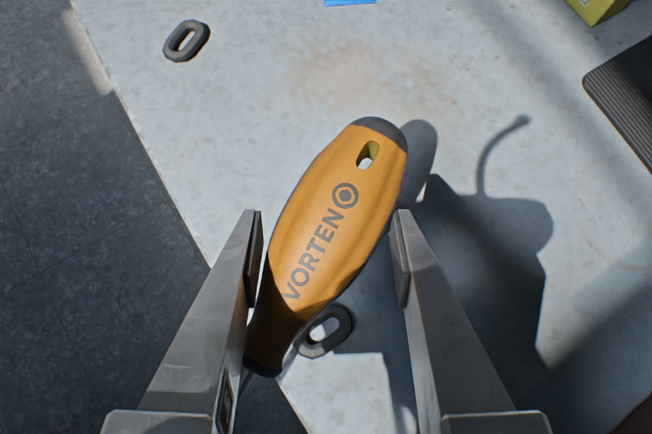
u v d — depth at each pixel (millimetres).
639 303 270
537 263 274
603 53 323
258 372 151
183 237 961
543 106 306
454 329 121
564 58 319
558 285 271
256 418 867
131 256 943
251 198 276
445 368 111
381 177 154
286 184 280
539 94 309
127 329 901
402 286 145
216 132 287
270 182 280
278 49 307
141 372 879
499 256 274
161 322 909
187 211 272
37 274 920
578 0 324
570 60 319
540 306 267
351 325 253
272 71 302
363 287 265
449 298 131
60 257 934
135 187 986
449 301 130
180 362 112
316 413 244
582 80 312
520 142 297
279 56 305
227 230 270
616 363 259
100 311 907
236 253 147
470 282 269
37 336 885
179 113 290
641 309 269
